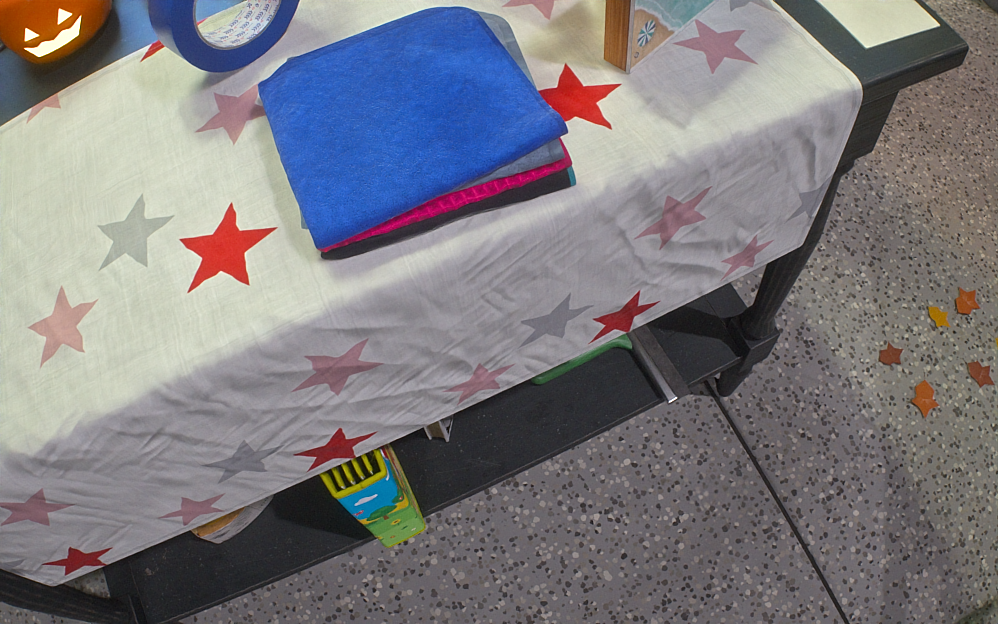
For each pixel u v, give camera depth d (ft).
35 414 1.358
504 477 3.276
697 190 1.638
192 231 1.545
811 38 1.694
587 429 3.335
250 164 1.618
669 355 3.470
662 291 2.004
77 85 1.840
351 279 1.445
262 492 1.937
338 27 1.816
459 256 1.471
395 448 3.360
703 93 1.618
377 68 1.572
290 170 1.463
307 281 1.451
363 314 1.466
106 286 1.499
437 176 1.417
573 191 1.504
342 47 1.620
